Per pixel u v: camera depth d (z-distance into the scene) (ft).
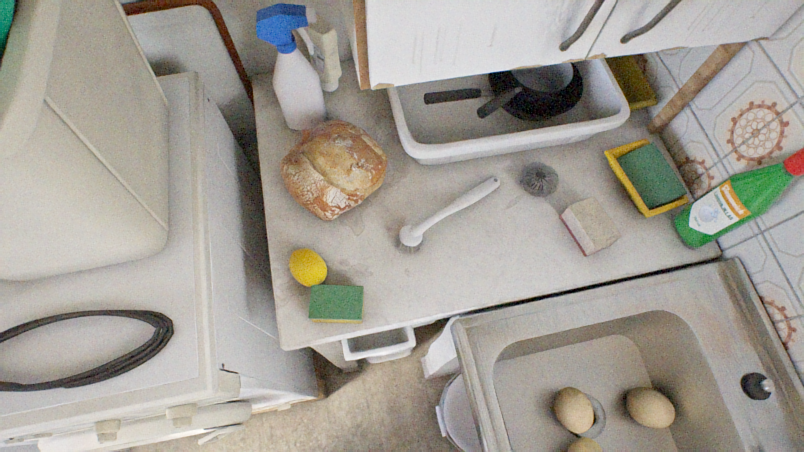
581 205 2.288
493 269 2.277
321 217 2.287
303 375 3.663
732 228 2.060
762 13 1.668
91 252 1.617
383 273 2.252
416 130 2.584
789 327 2.036
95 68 1.349
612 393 2.552
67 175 1.147
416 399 4.669
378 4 1.294
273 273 2.236
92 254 1.639
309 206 2.231
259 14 1.873
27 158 1.002
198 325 1.743
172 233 1.890
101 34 1.424
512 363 2.587
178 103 2.165
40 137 1.020
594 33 1.604
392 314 2.171
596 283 2.284
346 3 1.578
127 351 1.691
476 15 1.413
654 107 2.665
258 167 3.757
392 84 1.644
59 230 1.366
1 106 0.851
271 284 3.125
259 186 3.369
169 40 2.383
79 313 1.676
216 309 1.900
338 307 2.063
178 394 1.640
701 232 2.208
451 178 2.482
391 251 2.300
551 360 2.613
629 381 2.580
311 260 2.077
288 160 2.225
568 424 2.301
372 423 4.564
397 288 2.224
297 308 2.170
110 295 1.776
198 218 1.926
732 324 2.197
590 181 2.502
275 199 2.400
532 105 2.547
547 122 2.636
